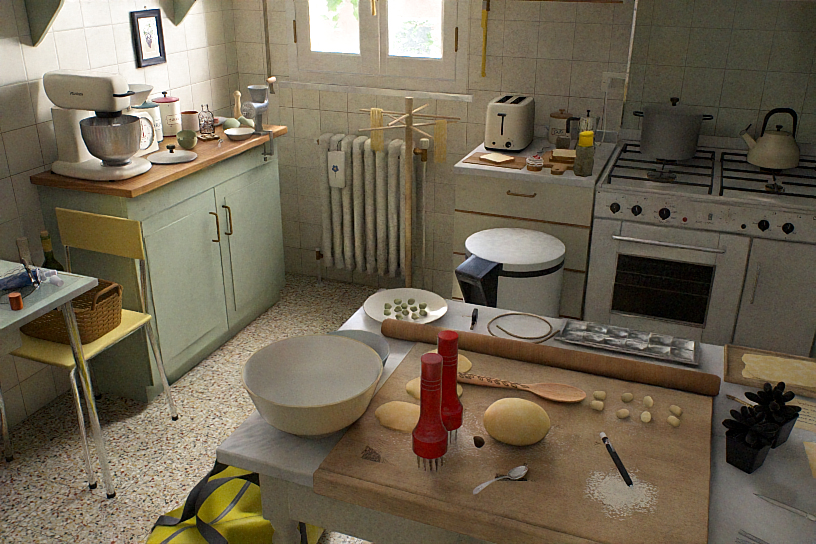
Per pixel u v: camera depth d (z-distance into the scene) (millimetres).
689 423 1344
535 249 2547
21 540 2255
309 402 1419
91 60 2872
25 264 2102
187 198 2903
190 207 2929
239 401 2945
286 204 3952
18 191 2649
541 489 1179
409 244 3425
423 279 3702
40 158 2716
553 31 3142
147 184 2603
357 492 1191
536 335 1687
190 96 3457
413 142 3477
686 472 1219
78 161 2707
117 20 2966
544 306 2550
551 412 1374
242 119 3344
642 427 1332
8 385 2734
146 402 2931
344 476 1206
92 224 2567
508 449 1272
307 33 3548
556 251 2545
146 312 2606
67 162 2708
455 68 3355
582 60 3143
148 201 2696
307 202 3900
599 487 1183
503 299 2520
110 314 2467
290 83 3640
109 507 2388
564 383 1465
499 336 1682
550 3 3106
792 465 1268
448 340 1204
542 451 1268
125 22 3007
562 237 2836
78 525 2314
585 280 2888
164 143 3126
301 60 3612
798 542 1105
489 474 1212
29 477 2521
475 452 1264
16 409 2785
